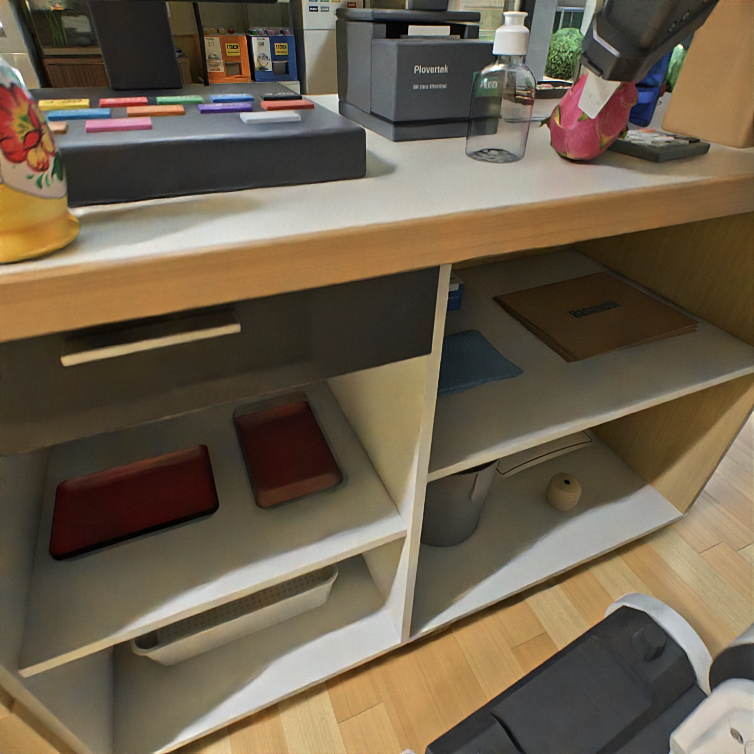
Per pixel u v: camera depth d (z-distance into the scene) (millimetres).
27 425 368
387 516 743
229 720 827
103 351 337
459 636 1047
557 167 509
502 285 1129
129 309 320
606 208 440
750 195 512
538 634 1053
